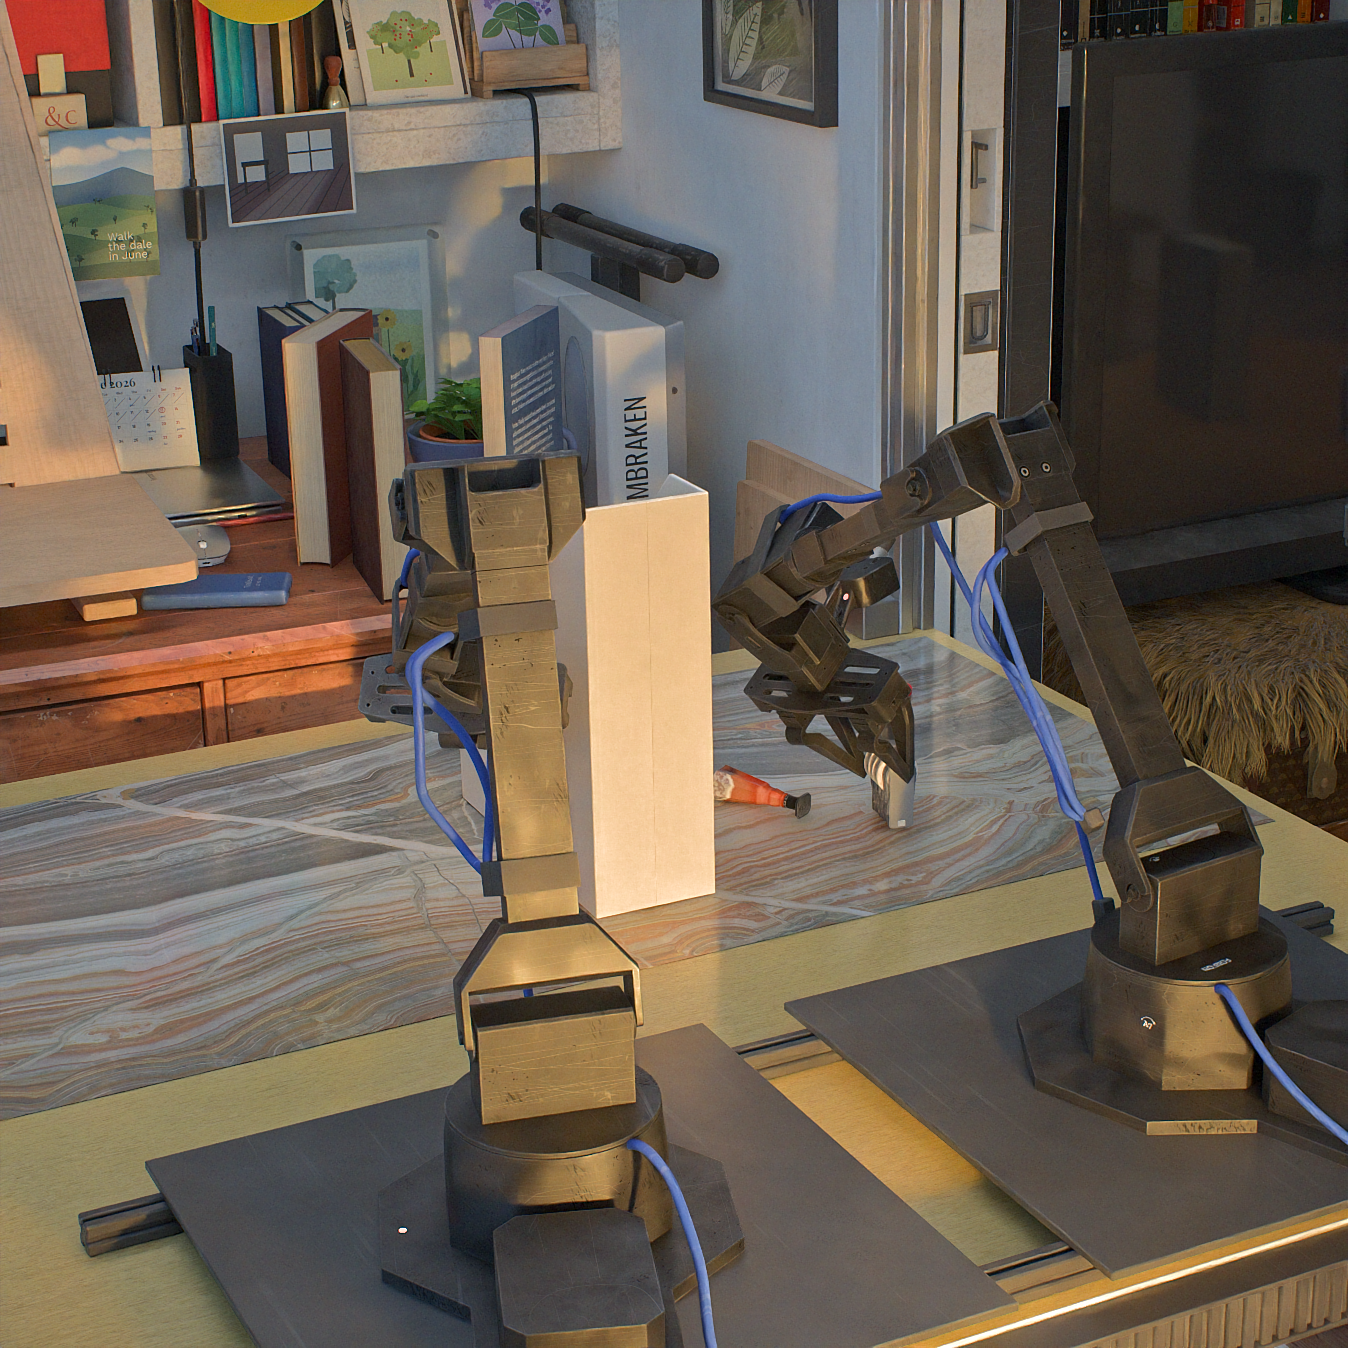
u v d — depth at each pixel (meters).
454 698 1.821
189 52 2.914
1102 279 3.159
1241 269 3.246
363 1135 1.639
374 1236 1.529
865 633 2.589
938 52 2.435
